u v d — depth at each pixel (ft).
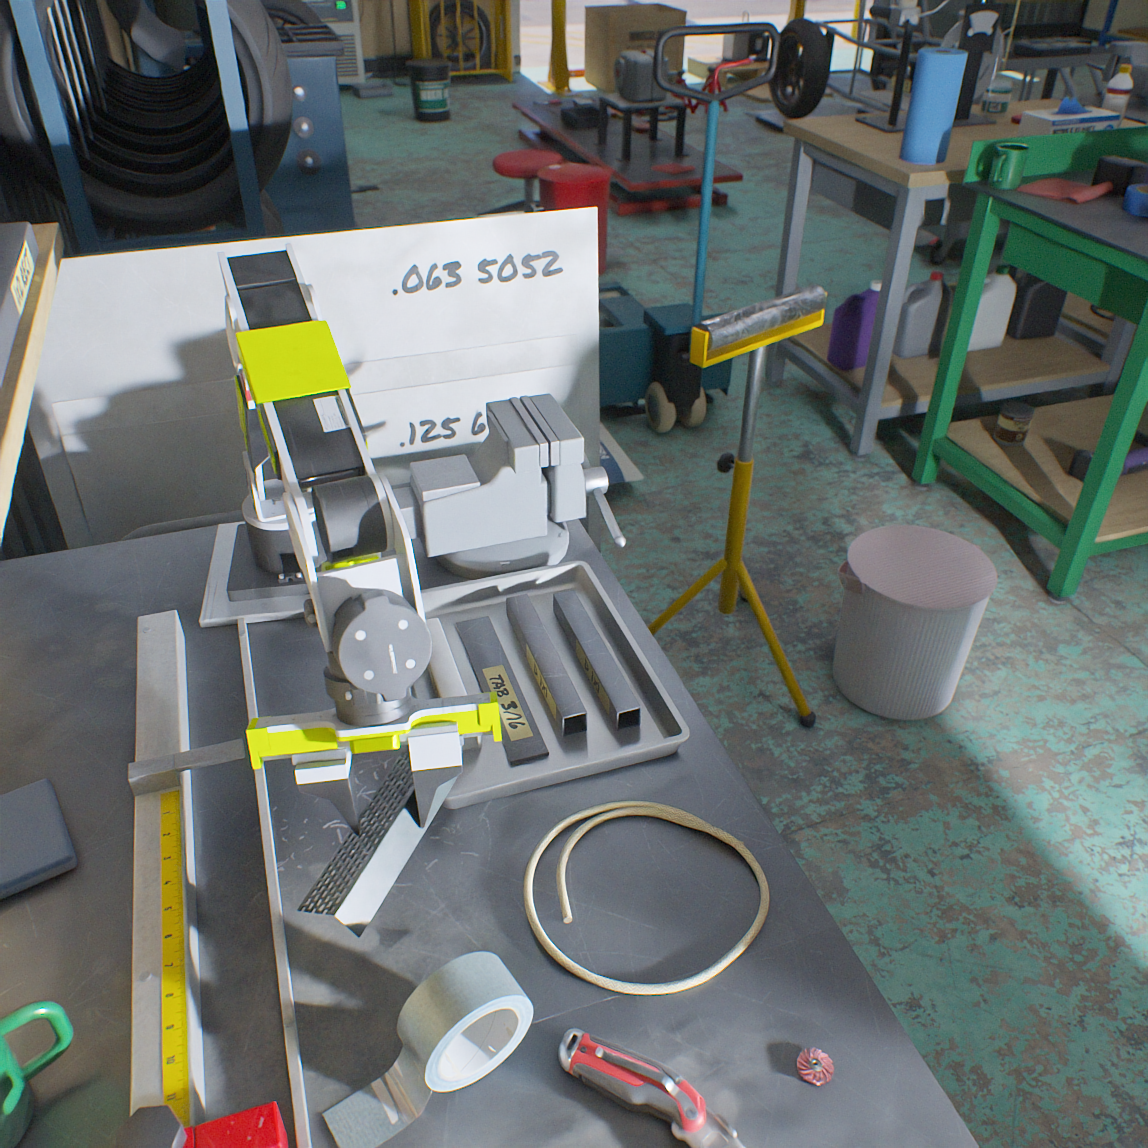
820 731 7.390
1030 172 8.727
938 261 15.619
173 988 2.364
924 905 6.174
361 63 26.446
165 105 10.415
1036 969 5.821
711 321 6.053
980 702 7.642
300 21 16.297
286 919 2.670
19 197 7.865
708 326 6.010
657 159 18.330
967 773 7.055
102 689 3.400
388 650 2.159
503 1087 2.308
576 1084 2.314
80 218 7.123
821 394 11.954
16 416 1.993
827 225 17.317
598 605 3.696
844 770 7.078
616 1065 2.279
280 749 2.458
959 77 8.687
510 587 3.783
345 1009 2.463
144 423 5.035
